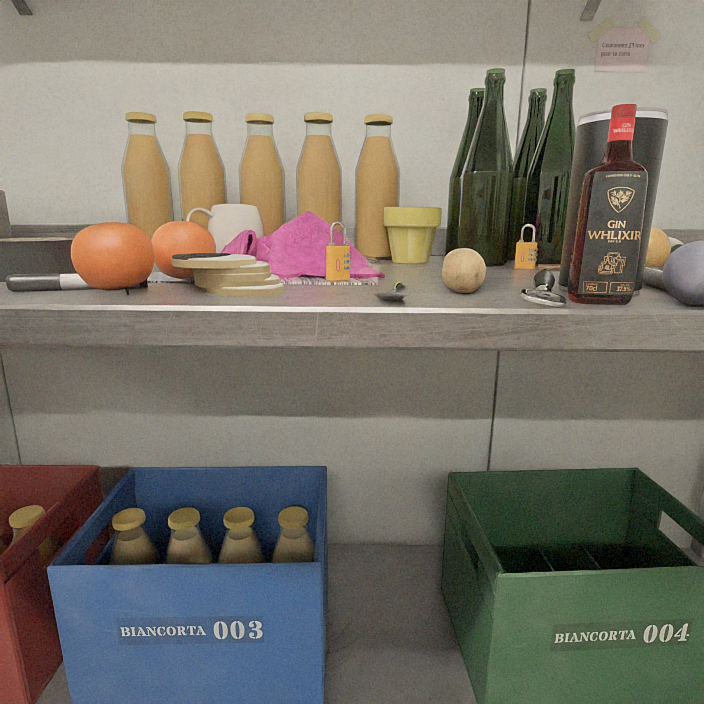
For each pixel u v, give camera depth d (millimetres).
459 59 972
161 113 1000
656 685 779
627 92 986
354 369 1141
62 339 454
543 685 764
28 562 790
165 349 1131
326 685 848
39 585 818
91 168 1029
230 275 502
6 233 882
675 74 977
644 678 774
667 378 1143
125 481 952
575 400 1159
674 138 1008
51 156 1023
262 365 1140
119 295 503
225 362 1138
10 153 1022
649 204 498
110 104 996
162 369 1143
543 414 1168
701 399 1156
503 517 1021
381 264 856
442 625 974
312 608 745
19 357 1137
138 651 756
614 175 438
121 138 1013
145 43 967
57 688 838
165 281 592
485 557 765
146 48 970
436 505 1234
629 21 954
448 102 993
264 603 740
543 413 1168
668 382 1146
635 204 442
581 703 779
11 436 1190
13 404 1168
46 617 837
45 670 836
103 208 1050
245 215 826
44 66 979
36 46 970
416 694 833
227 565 723
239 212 821
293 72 980
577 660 755
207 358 1136
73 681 767
